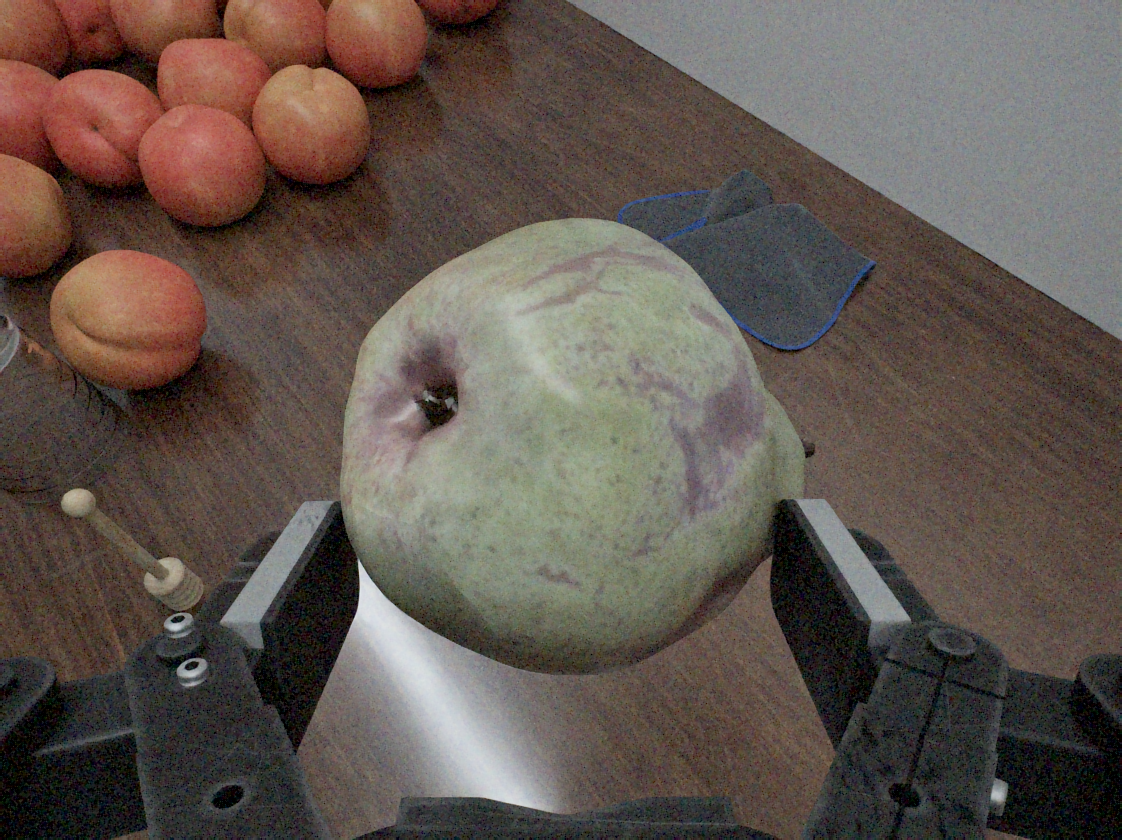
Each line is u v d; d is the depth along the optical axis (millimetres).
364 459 116
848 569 107
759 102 608
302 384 488
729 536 112
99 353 432
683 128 616
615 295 106
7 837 83
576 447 99
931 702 81
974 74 462
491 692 378
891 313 501
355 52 610
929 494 428
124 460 461
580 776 355
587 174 589
